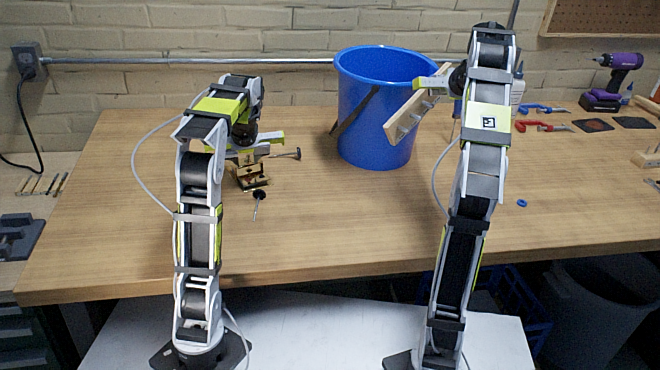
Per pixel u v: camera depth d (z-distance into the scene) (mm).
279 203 1110
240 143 1053
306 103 1556
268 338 961
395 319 1023
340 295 2052
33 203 1278
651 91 1791
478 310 1740
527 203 1180
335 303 1049
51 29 1285
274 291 1065
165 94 1451
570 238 1077
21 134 1443
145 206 1067
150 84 1424
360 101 1145
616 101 1664
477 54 780
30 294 856
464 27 1500
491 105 745
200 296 835
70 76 1368
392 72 1322
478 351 970
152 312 995
